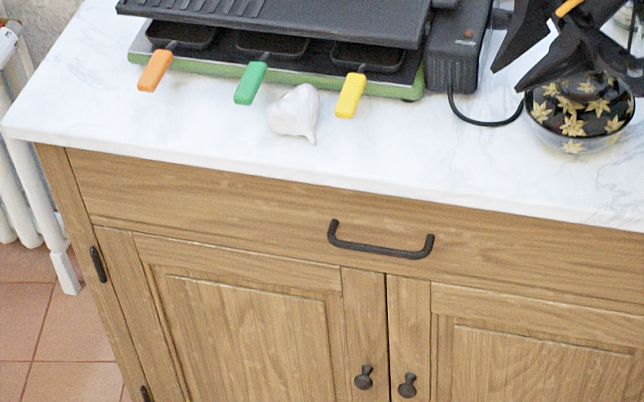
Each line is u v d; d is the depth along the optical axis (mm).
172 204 1317
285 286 1388
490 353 1378
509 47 1019
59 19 1775
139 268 1444
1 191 1964
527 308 1283
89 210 1374
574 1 966
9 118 1256
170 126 1227
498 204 1125
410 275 1299
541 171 1137
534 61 1266
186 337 1552
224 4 1221
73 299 2159
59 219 2061
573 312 1265
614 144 1159
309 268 1341
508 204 1121
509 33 1019
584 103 1092
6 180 1943
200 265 1400
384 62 1224
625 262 1174
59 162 1318
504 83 1242
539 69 984
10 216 2022
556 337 1325
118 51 1333
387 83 1202
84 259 1464
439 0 1191
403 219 1221
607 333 1277
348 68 1218
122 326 1570
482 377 1423
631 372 1337
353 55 1236
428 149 1172
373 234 1255
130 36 1353
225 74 1255
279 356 1521
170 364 1615
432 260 1261
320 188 1220
